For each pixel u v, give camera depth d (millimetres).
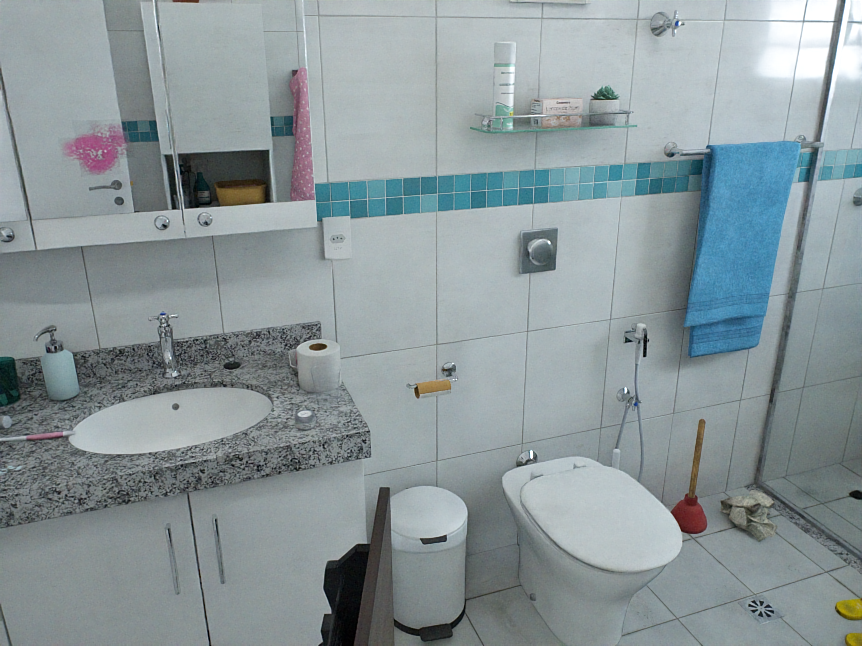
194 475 1468
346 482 1637
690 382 2581
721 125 2258
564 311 2287
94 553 1482
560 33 1974
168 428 1804
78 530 1453
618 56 2057
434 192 2000
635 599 2293
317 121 1827
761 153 2224
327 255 1944
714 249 2286
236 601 1641
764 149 2224
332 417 1630
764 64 2238
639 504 2026
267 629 1697
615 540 1878
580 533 1907
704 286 2324
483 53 1917
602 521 1952
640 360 2465
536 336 2282
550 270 2202
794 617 2219
